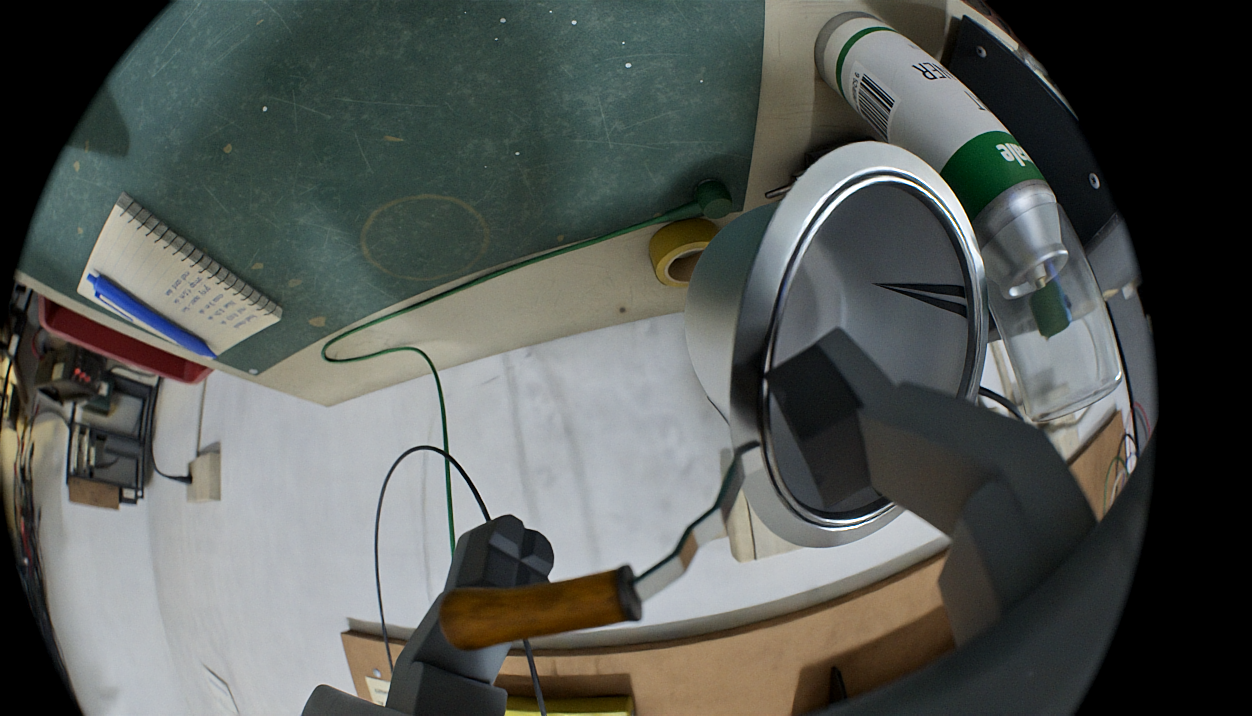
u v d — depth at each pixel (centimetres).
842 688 17.2
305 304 18.9
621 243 20.5
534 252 19.9
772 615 23.7
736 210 17.6
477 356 32.8
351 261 16.8
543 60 8.6
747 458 5.7
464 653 6.5
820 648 20.4
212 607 40.1
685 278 22.0
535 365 32.4
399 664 5.9
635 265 22.9
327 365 28.0
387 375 32.9
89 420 37.8
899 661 17.7
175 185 6.4
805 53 7.3
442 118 10.2
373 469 34.5
